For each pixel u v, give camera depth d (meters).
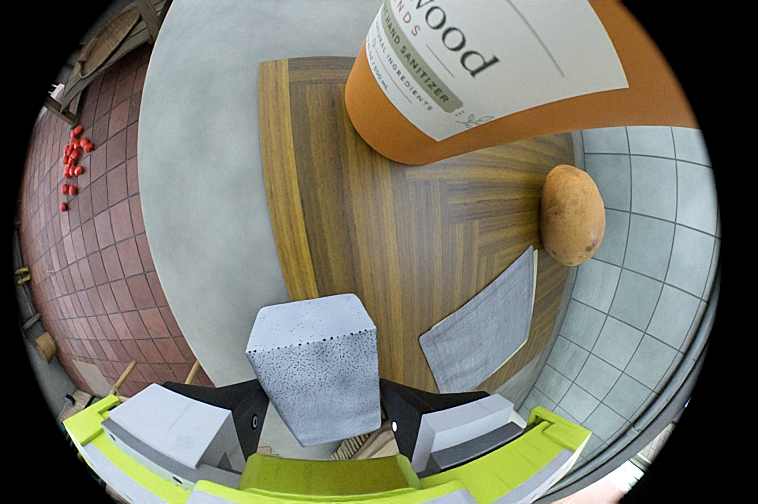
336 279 0.119
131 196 0.543
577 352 0.257
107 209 0.481
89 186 0.378
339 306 0.106
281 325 0.089
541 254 0.190
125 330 0.614
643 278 0.123
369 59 0.054
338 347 0.082
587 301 0.247
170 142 0.071
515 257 0.170
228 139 0.084
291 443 0.148
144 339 0.678
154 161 0.070
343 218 0.112
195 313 0.097
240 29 0.062
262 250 0.104
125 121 0.409
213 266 0.097
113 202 0.492
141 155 0.065
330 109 0.095
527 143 0.146
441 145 0.072
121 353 0.603
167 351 0.746
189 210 0.085
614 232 0.182
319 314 0.099
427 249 0.133
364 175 0.110
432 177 0.122
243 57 0.071
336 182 0.106
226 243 0.097
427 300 0.144
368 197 0.113
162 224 0.080
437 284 0.143
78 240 0.381
